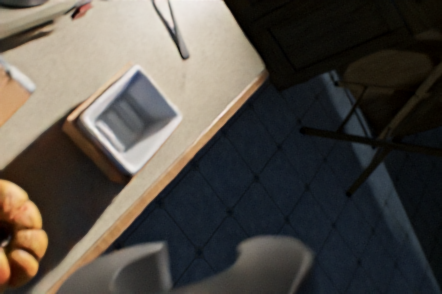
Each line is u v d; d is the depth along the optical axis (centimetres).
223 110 80.9
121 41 70.7
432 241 316.4
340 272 247.7
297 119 257.2
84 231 59.7
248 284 16.4
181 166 71.9
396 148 237.7
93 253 59.7
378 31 213.7
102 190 62.7
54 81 62.2
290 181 240.8
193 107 76.5
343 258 252.2
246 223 214.5
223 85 82.1
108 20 70.2
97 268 19.1
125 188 64.9
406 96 284.8
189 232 193.4
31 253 51.5
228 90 82.6
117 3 72.0
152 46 74.3
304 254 19.0
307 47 230.9
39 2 58.2
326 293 236.7
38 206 56.8
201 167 206.0
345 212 263.5
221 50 84.1
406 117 291.6
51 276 55.7
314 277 17.9
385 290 268.9
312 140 261.0
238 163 220.7
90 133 58.2
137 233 178.2
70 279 18.2
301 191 244.2
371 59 281.8
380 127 302.0
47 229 56.8
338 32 220.9
